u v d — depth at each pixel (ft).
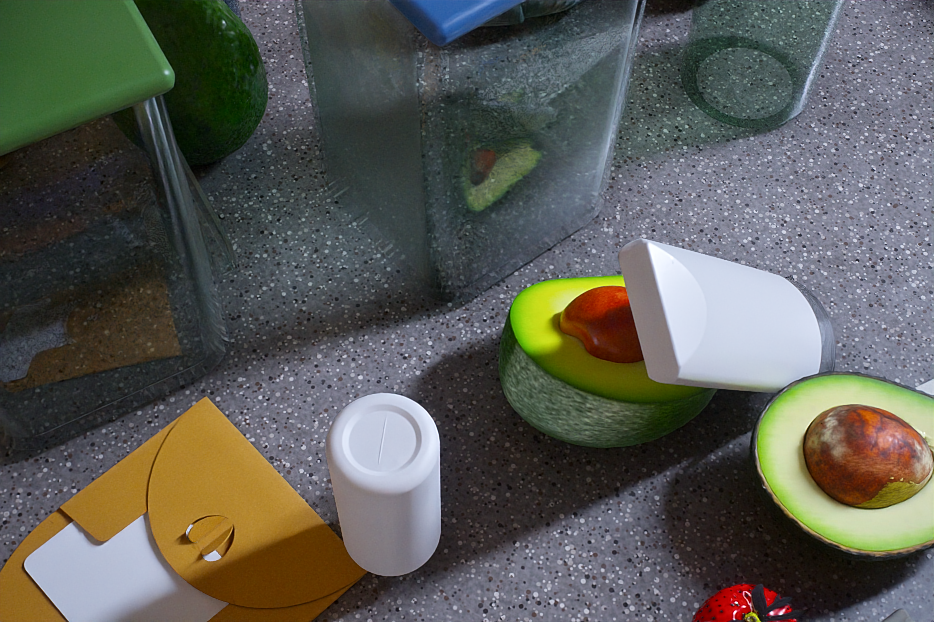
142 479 1.529
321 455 1.558
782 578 1.478
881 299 1.696
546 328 1.490
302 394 1.605
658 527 1.511
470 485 1.538
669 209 1.775
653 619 1.449
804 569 1.485
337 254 1.725
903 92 1.902
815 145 1.843
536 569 1.480
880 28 1.976
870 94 1.899
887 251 1.740
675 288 1.284
